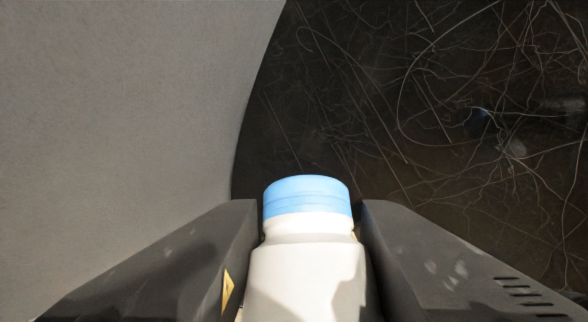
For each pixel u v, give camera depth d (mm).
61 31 251
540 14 184
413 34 244
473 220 246
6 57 238
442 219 267
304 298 71
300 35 336
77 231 430
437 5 225
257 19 386
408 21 244
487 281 59
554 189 201
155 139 410
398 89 266
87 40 269
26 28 234
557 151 195
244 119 470
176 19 312
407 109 264
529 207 215
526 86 198
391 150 287
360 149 315
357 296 74
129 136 376
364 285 78
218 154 542
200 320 54
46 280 458
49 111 289
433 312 51
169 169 475
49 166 329
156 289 59
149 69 331
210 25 345
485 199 235
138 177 439
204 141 487
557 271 212
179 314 52
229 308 73
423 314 51
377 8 261
